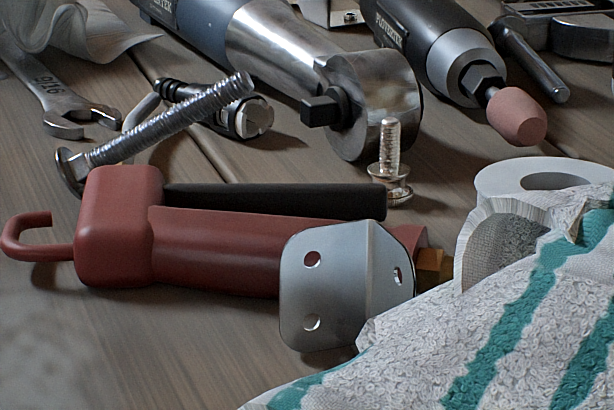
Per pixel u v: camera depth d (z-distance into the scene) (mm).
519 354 298
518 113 586
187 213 492
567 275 308
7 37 734
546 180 545
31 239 525
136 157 601
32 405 419
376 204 525
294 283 440
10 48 717
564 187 545
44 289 489
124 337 459
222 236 476
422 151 612
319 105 584
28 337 456
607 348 293
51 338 457
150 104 621
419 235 472
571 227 316
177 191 524
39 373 436
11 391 426
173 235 481
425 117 651
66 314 472
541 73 679
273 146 615
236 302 482
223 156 604
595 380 289
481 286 319
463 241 372
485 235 374
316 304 446
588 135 633
